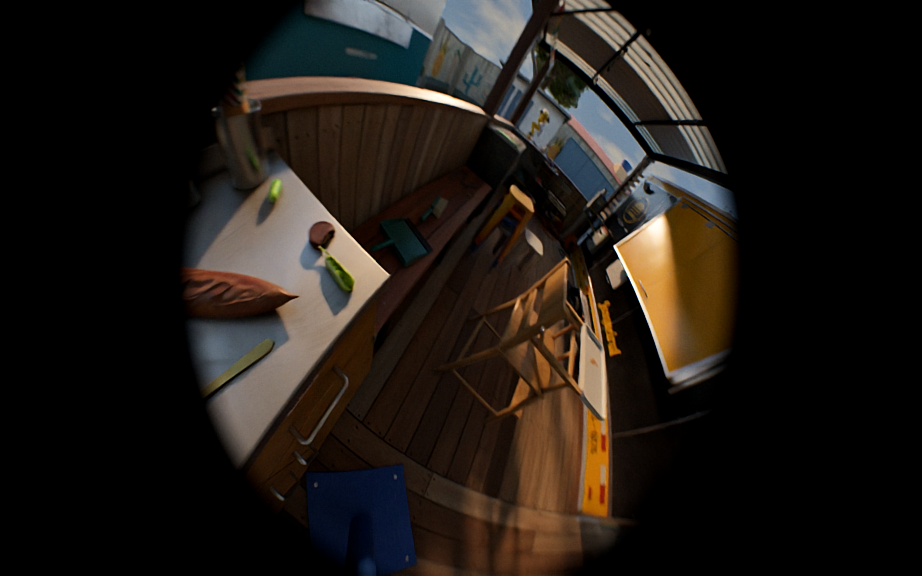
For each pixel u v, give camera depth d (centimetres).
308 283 19.1
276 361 13.0
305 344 15.8
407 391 92.1
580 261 317.9
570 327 83.0
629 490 64.3
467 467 81.7
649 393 96.3
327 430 48.8
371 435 70.4
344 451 59.7
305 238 21.5
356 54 141.8
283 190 22.5
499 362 133.5
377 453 66.9
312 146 36.8
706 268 81.2
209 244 11.7
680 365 73.9
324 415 20.1
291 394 12.5
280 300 14.7
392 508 53.7
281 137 26.9
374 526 45.2
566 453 112.3
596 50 145.7
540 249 171.9
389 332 105.6
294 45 78.7
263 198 19.6
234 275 11.5
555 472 98.8
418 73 260.7
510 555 54.8
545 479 93.1
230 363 9.5
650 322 115.4
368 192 76.3
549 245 317.7
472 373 118.1
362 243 76.4
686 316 85.6
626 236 220.2
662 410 78.2
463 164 191.4
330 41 105.0
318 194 49.0
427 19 179.1
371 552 28.7
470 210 139.3
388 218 92.3
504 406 114.9
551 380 149.4
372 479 57.9
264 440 9.1
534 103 581.0
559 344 183.2
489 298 164.6
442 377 106.8
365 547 29.3
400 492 59.9
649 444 73.0
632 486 64.5
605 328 186.7
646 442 76.0
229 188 16.0
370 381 84.8
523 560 53.7
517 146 167.1
